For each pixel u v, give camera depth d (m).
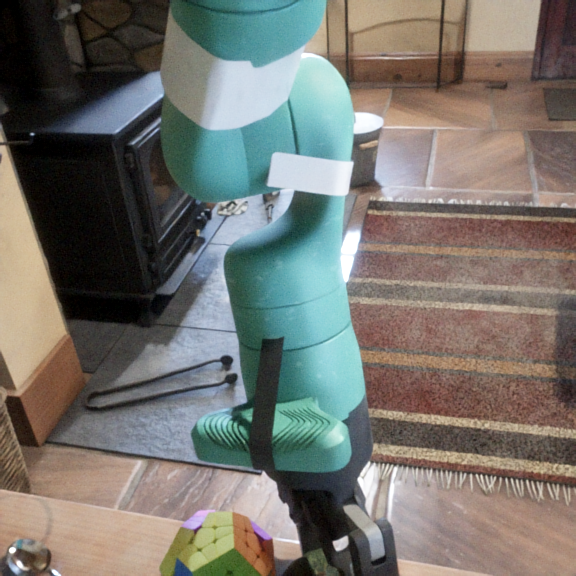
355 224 2.503
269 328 0.355
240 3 0.252
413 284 2.113
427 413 1.623
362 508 0.392
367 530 0.368
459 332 1.882
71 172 1.742
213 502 1.449
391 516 1.386
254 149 0.320
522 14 3.670
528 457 1.483
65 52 1.859
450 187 2.717
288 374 0.361
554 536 1.320
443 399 1.660
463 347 1.826
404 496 1.427
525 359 1.764
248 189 0.339
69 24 2.298
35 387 1.584
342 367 0.369
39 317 1.612
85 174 1.734
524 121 3.307
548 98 3.547
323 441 0.325
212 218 2.331
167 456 1.564
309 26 0.275
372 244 2.345
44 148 1.725
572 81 3.790
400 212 2.544
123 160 1.726
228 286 0.367
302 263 0.345
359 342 1.880
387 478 1.476
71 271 1.943
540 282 2.066
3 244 1.461
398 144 3.160
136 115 1.747
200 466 1.540
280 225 0.368
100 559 0.519
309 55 0.339
